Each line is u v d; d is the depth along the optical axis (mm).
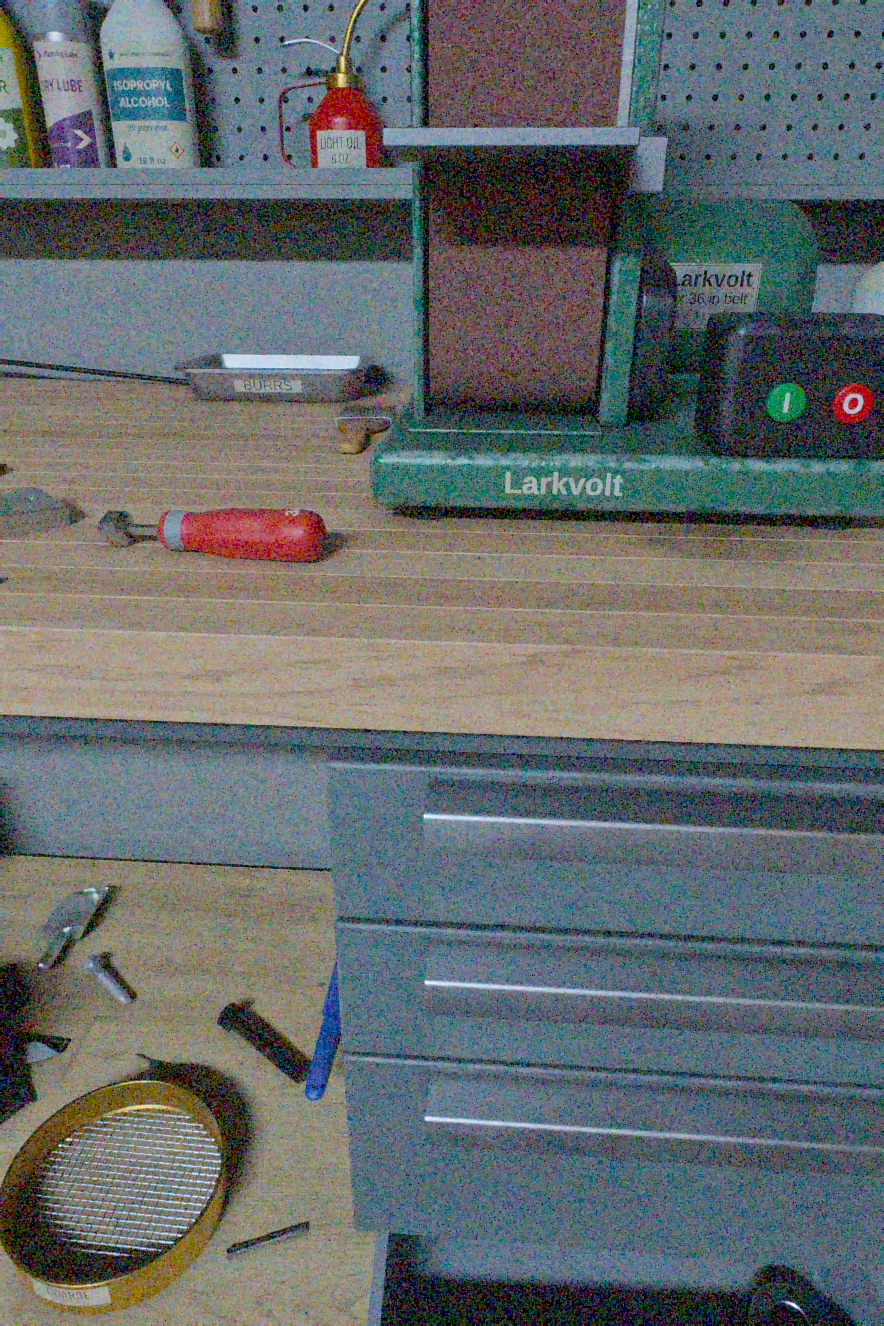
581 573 443
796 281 630
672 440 519
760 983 450
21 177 857
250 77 890
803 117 871
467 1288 790
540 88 470
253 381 902
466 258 508
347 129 831
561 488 490
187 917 1227
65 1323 766
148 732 435
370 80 884
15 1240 829
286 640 370
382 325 1017
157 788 1329
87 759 1315
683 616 391
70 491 584
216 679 381
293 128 907
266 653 373
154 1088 931
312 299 1010
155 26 815
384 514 537
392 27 863
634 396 544
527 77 468
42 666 384
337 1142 921
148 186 852
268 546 444
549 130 406
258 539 444
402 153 442
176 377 1060
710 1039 500
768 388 460
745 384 460
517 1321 766
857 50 844
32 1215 836
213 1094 972
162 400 924
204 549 460
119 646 377
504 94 472
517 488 492
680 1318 768
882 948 468
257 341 1035
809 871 403
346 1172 891
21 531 496
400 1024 512
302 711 385
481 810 408
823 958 466
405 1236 827
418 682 374
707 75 862
